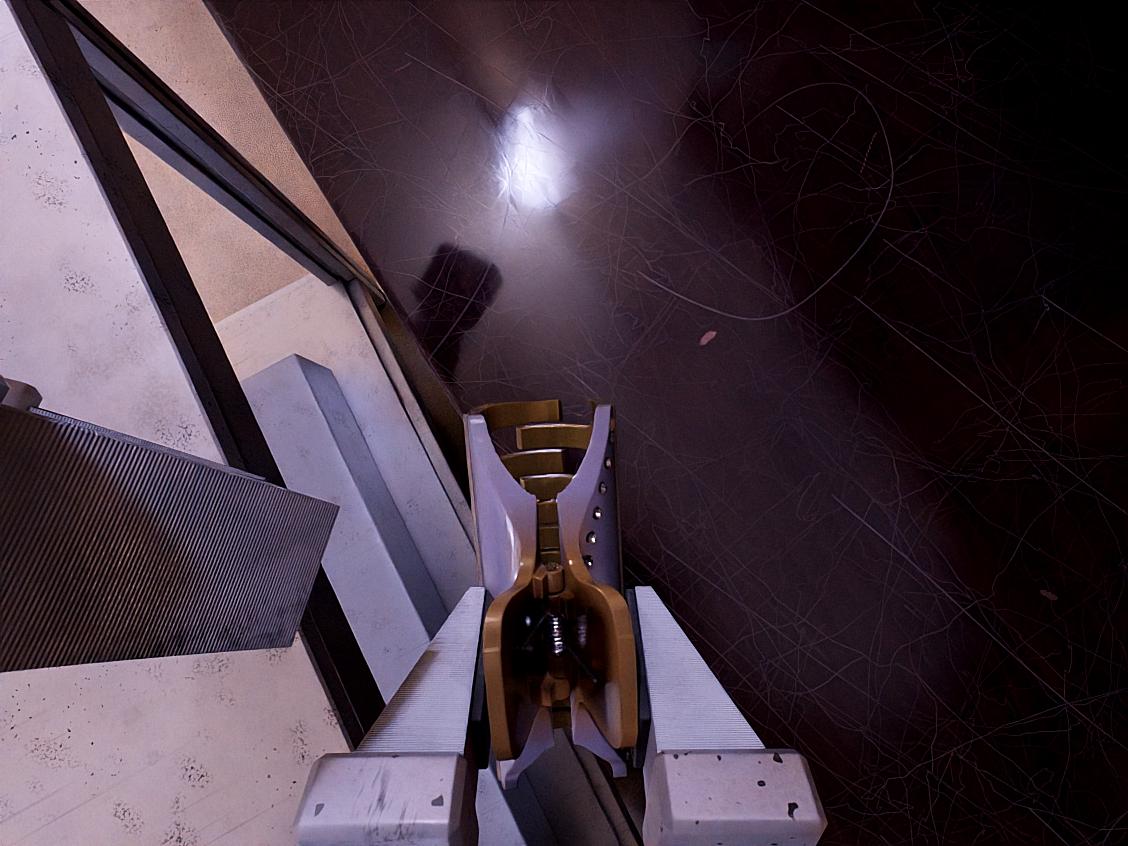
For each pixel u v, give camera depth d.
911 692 0.195
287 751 0.281
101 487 0.057
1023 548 0.198
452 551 0.778
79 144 0.325
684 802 0.090
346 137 0.228
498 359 0.215
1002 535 0.199
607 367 0.212
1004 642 0.195
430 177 0.225
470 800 0.100
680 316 0.213
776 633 0.199
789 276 0.213
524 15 0.231
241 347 0.826
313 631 0.297
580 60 0.227
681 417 0.209
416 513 0.786
